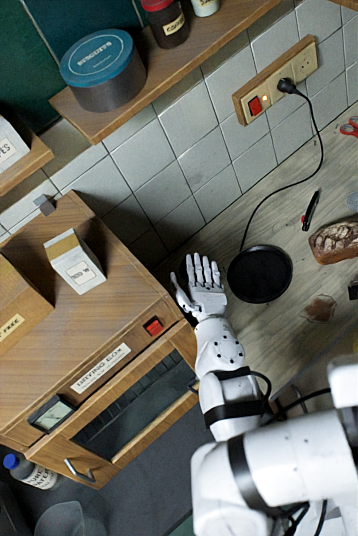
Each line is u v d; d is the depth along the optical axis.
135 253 1.553
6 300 1.016
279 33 1.387
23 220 1.257
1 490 1.325
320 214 1.561
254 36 1.344
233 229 1.627
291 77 1.455
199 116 1.390
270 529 0.721
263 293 1.458
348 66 1.628
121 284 1.082
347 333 1.370
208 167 1.522
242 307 1.473
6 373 1.049
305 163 1.681
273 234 1.573
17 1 0.976
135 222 1.478
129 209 1.435
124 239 1.492
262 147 1.612
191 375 1.392
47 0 1.006
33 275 1.168
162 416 1.306
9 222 1.237
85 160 1.259
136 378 1.122
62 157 1.218
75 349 1.030
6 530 1.200
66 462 1.137
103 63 0.991
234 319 1.460
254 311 1.455
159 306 1.051
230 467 0.667
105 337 1.024
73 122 1.050
